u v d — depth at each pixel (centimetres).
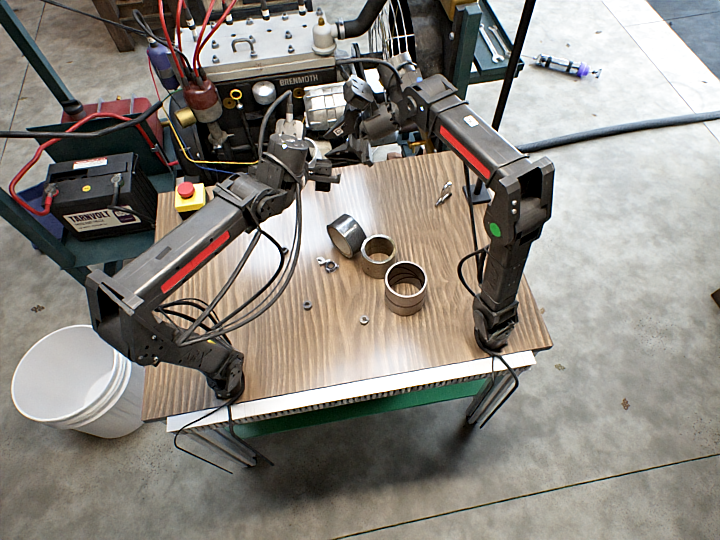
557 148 233.4
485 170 67.3
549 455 158.8
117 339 59.6
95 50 284.4
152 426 167.0
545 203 67.4
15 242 210.8
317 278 107.9
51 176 145.1
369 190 121.4
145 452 162.4
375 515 150.6
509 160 64.8
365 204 119.0
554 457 158.4
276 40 132.9
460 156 71.2
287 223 116.4
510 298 85.0
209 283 107.8
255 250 112.4
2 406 172.2
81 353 161.6
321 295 105.5
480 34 133.9
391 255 102.4
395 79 78.6
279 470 158.3
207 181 151.3
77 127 138.4
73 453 162.9
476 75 125.1
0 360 181.5
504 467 157.1
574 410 166.4
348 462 159.0
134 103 167.4
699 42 274.2
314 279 107.7
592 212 212.1
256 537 148.2
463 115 70.6
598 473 155.6
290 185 73.9
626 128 234.6
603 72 262.8
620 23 286.3
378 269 103.6
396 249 103.2
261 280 107.9
